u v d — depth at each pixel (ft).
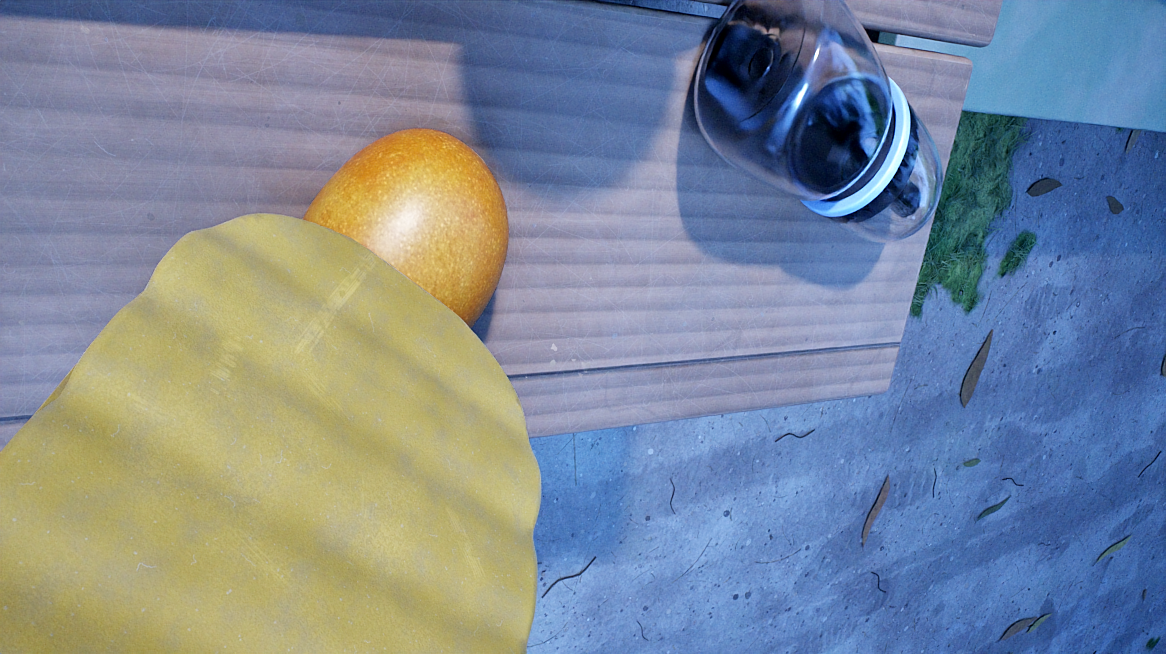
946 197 4.595
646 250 0.864
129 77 0.597
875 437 5.164
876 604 5.958
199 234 0.444
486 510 0.480
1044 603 7.229
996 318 5.250
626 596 4.706
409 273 0.578
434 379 0.523
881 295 1.054
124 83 0.597
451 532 0.442
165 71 0.606
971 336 5.205
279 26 0.629
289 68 0.643
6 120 0.574
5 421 0.651
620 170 0.812
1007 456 5.970
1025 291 5.278
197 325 0.405
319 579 0.361
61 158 0.598
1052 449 6.224
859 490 5.309
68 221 0.616
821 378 1.065
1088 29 2.526
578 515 4.290
